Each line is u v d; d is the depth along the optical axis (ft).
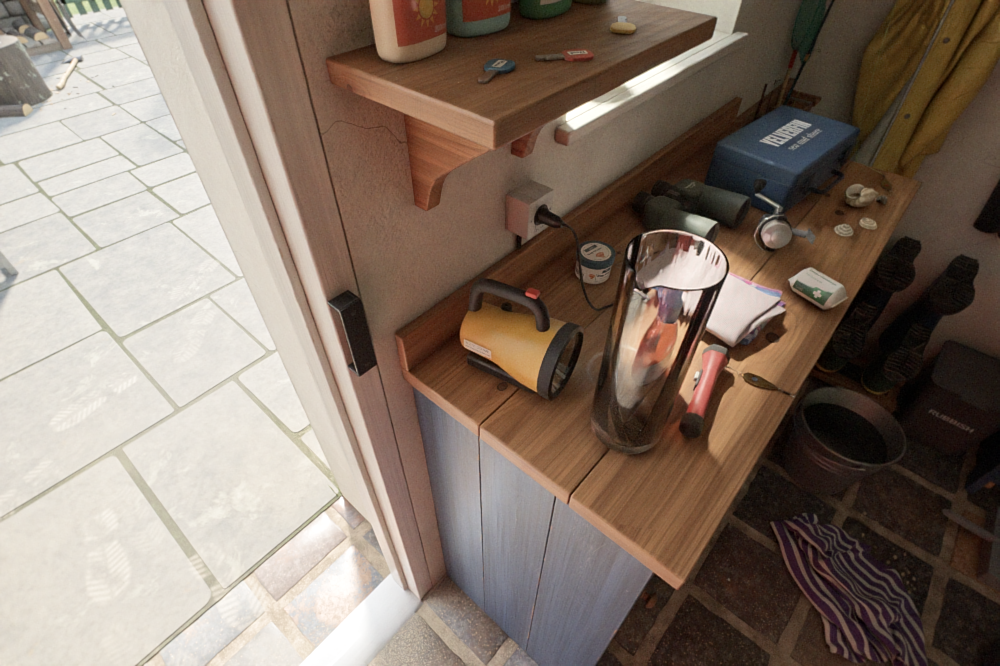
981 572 4.541
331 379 2.378
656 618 4.332
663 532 1.901
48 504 4.992
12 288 7.241
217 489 5.112
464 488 2.933
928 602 4.431
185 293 7.186
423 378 2.412
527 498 2.403
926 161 4.904
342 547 4.737
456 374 2.430
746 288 2.779
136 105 11.758
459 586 4.453
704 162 3.926
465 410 2.284
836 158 3.554
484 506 2.872
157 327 6.710
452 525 3.532
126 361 6.293
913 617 4.327
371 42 1.541
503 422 2.241
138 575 4.533
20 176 9.454
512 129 1.212
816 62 5.057
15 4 14.991
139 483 5.162
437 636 4.223
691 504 1.979
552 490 2.084
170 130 10.848
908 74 4.382
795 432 5.027
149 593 4.429
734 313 2.610
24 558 4.631
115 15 16.910
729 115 4.181
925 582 4.540
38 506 4.977
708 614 4.349
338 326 2.024
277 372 6.182
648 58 1.538
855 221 3.366
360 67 1.395
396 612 4.334
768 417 2.267
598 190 3.181
